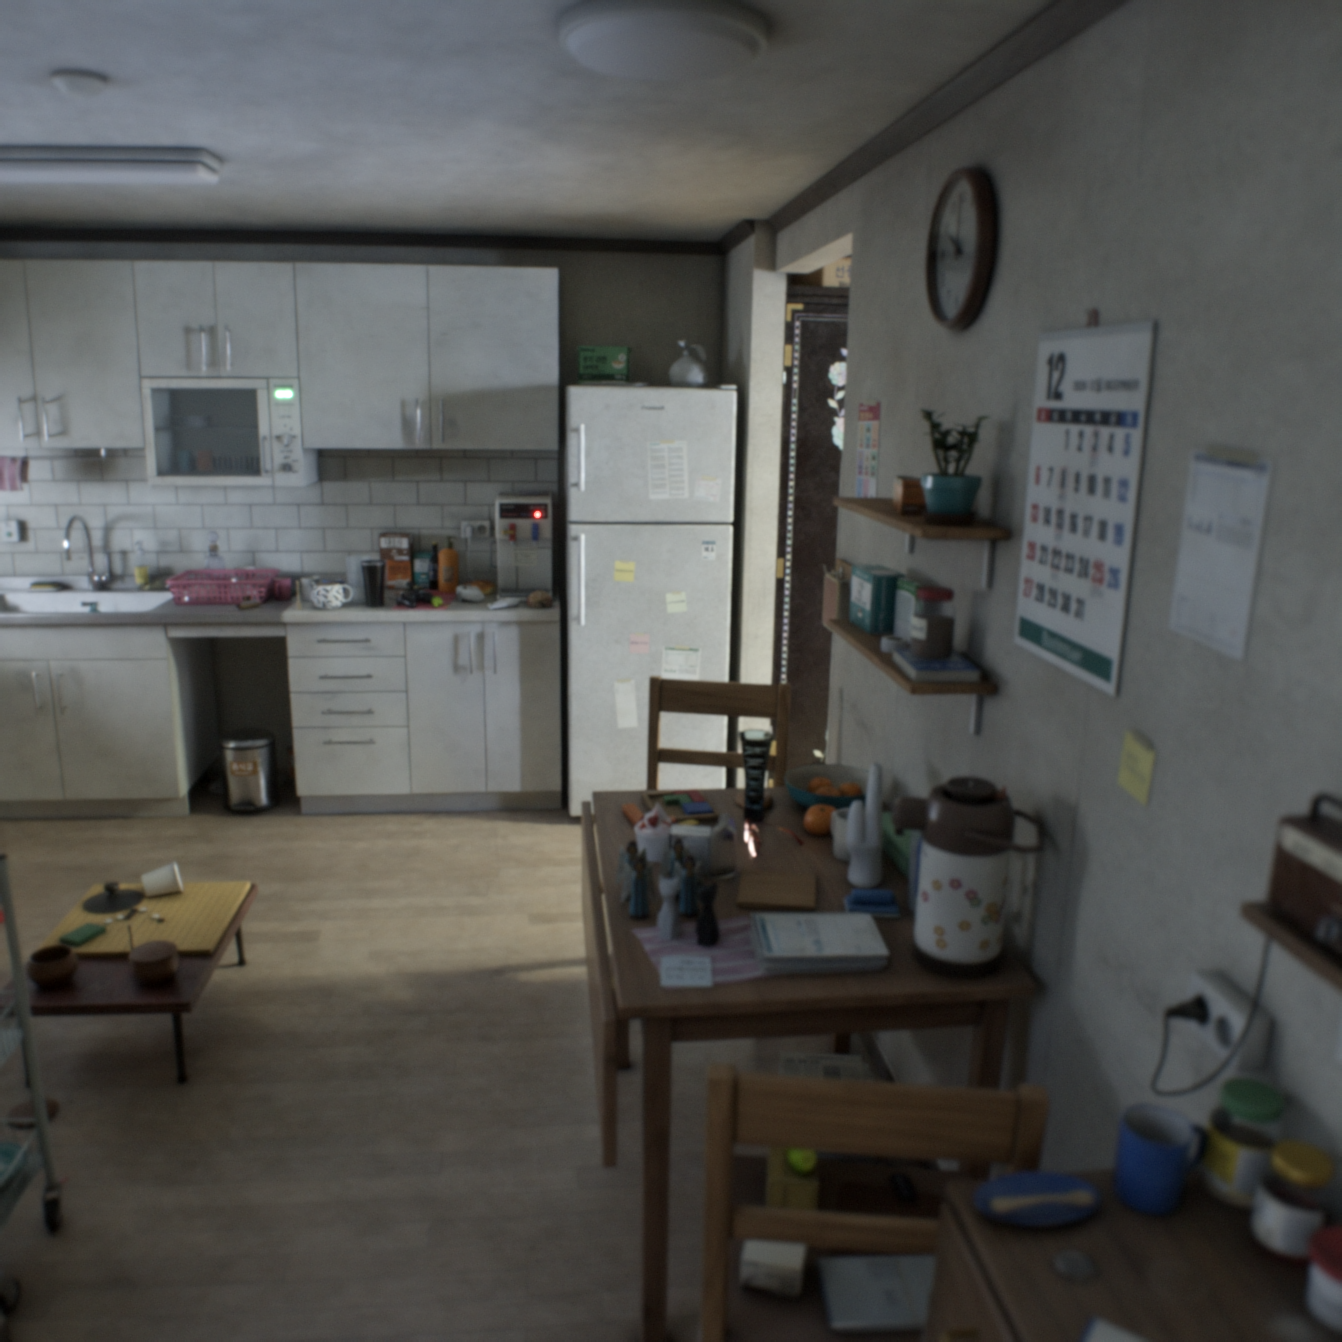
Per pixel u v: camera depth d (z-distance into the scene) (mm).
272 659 4844
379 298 4250
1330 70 1156
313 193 3565
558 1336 2007
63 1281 2082
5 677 4174
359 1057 2861
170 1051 2855
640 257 4639
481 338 4330
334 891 3815
